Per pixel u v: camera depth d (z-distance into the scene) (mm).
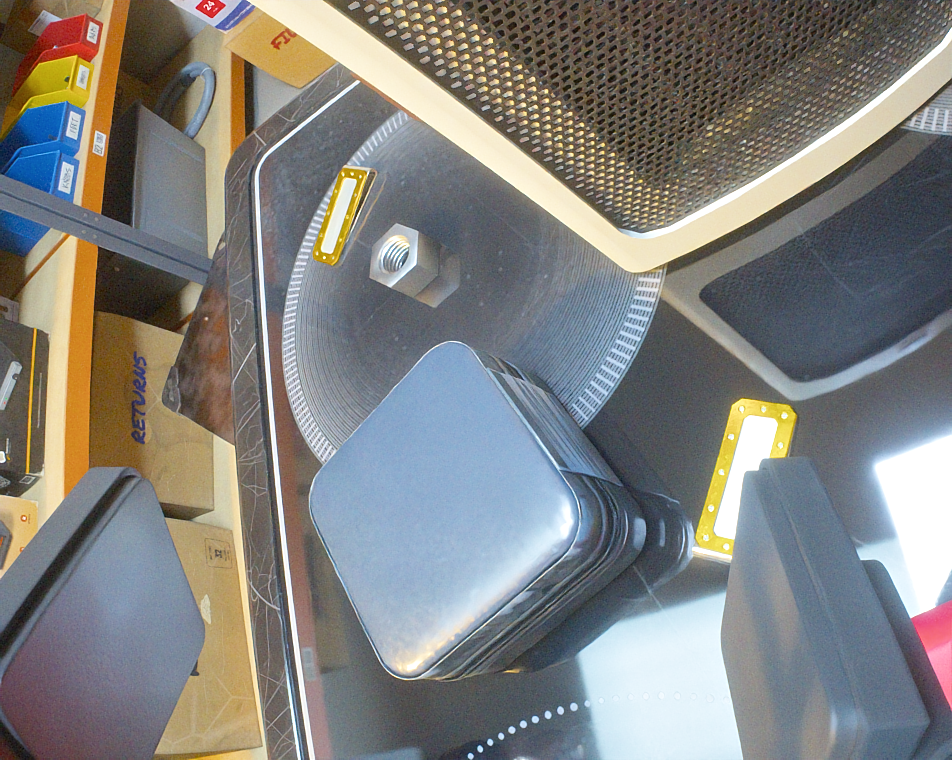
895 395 238
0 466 1331
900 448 234
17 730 62
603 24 206
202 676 1467
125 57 2560
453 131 214
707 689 253
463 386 280
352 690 346
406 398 296
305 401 411
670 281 299
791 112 234
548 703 287
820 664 58
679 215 274
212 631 1536
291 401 418
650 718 262
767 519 76
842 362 252
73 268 1547
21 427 1400
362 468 301
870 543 233
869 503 236
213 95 2291
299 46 2039
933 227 241
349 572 293
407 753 320
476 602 256
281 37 1997
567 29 186
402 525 282
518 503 255
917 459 230
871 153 260
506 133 220
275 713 371
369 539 290
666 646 265
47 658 69
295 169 471
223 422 1423
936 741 57
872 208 256
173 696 94
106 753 77
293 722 362
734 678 89
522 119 215
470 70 194
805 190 273
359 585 288
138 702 85
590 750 272
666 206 266
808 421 254
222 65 2314
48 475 1392
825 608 63
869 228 255
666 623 268
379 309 393
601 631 282
